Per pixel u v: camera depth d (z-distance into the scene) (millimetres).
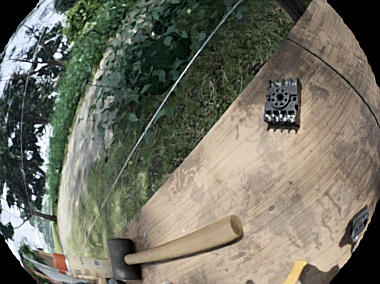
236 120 251
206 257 229
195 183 286
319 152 152
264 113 198
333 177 132
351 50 105
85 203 3942
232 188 231
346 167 121
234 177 233
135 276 314
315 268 106
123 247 350
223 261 206
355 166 110
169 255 248
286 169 180
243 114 244
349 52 110
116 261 327
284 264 142
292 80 180
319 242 120
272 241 167
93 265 381
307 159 162
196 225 262
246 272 174
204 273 221
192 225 268
